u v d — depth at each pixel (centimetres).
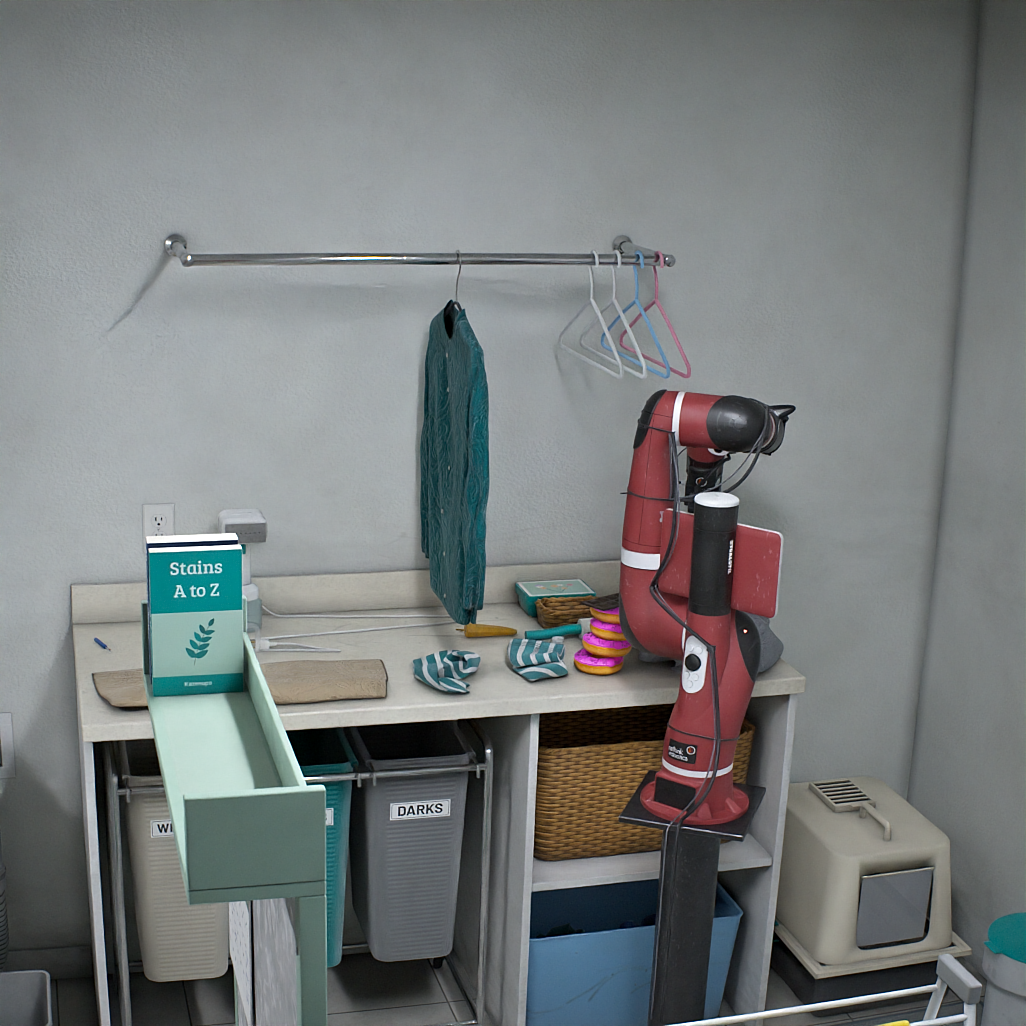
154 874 339.4
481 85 361.4
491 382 379.9
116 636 360.3
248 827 137.1
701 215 382.8
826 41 379.8
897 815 399.8
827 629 420.5
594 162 372.8
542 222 373.2
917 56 386.8
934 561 423.9
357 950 408.7
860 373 404.3
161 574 176.5
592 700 337.8
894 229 396.8
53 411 355.0
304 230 359.5
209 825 136.1
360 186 360.3
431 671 335.9
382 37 352.9
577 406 386.9
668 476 318.7
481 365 324.8
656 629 319.4
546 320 379.5
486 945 359.7
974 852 407.3
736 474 402.3
